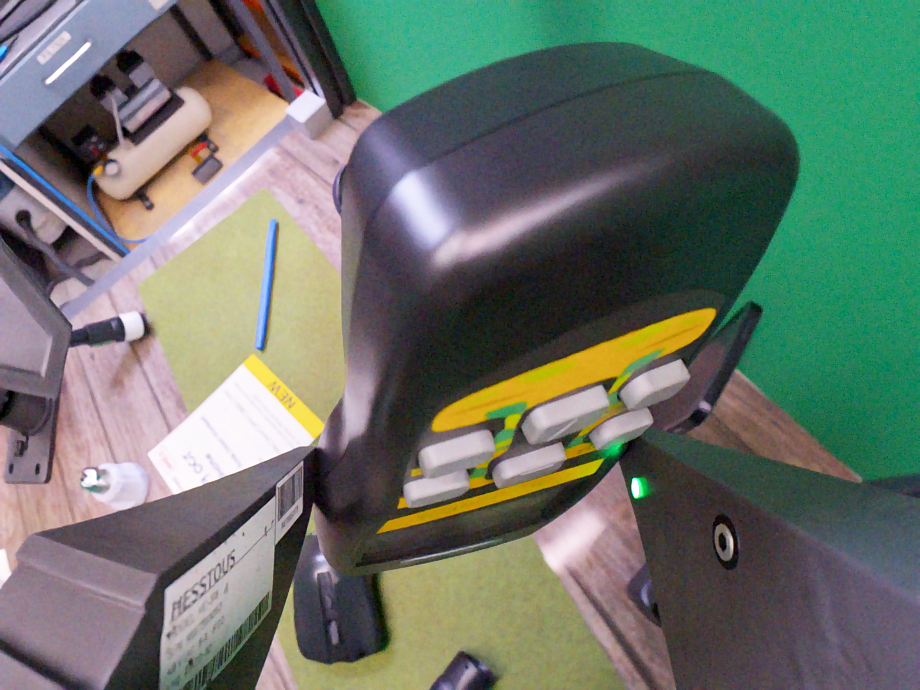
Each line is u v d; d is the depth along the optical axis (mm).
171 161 1685
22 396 536
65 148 1936
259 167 566
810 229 75
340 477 87
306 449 113
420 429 52
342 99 515
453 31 272
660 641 100
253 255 500
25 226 1610
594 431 51
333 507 89
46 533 68
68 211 1339
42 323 72
